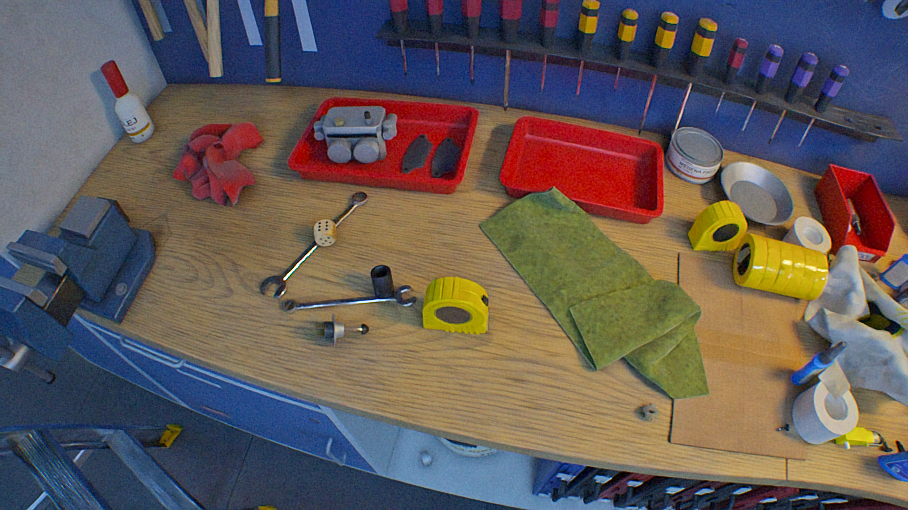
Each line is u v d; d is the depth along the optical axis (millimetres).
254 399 897
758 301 646
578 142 838
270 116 933
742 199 753
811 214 749
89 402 1502
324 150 856
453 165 815
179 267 718
